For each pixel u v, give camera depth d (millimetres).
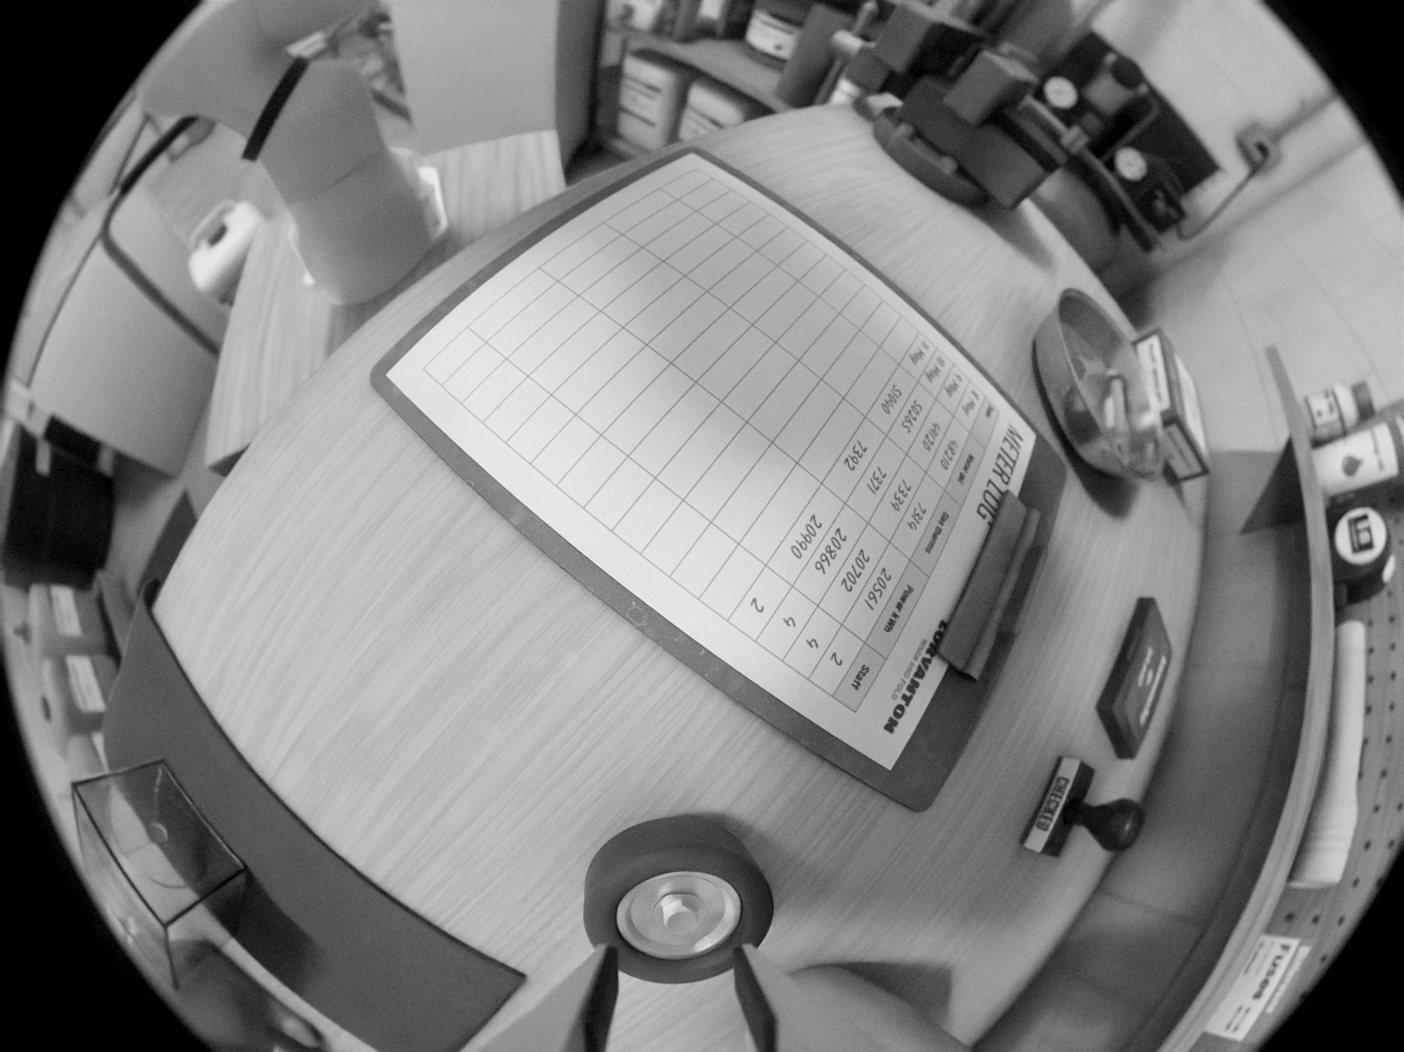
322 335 293
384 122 1052
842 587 174
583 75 902
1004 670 194
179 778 68
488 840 122
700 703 154
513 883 120
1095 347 265
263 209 833
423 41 501
